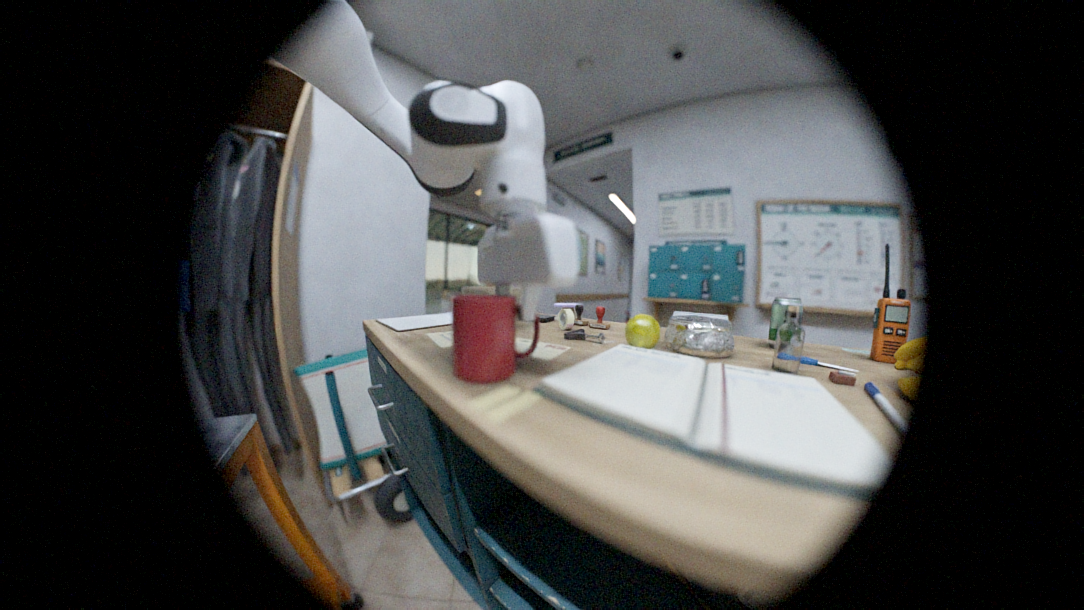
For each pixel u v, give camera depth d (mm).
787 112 990
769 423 122
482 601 360
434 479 261
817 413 118
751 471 91
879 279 746
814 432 98
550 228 196
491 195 231
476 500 278
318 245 935
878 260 741
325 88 144
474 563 278
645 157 1772
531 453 129
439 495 261
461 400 190
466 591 388
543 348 384
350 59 137
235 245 361
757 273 1315
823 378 193
